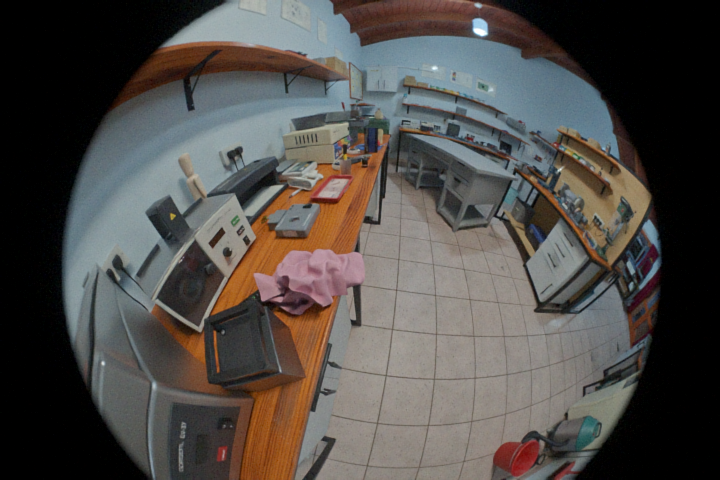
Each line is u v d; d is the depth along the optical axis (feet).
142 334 0.281
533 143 5.356
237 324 0.586
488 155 6.352
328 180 1.946
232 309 0.536
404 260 4.609
